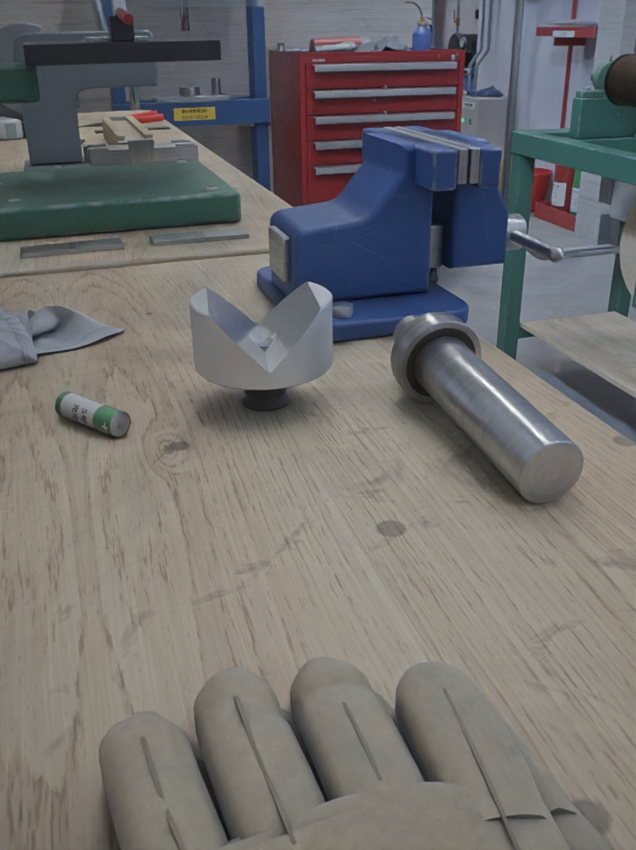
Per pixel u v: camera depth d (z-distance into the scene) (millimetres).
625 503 384
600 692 276
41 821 232
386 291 623
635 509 379
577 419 465
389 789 211
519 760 219
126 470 417
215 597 324
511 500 388
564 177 4718
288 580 334
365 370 534
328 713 237
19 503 389
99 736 261
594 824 230
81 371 537
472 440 416
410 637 302
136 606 320
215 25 3326
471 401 414
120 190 931
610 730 261
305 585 331
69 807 237
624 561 343
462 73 3250
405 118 3222
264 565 343
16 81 881
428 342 466
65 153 1264
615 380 2177
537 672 285
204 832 203
